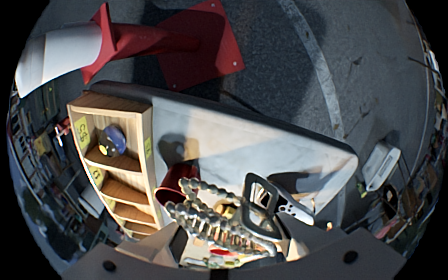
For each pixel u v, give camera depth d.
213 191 0.098
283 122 0.285
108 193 0.324
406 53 0.423
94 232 2.063
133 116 0.219
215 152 0.290
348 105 0.903
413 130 0.810
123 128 0.270
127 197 0.347
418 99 0.579
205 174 0.321
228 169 0.308
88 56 0.156
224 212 0.348
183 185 0.101
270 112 1.013
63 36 0.070
